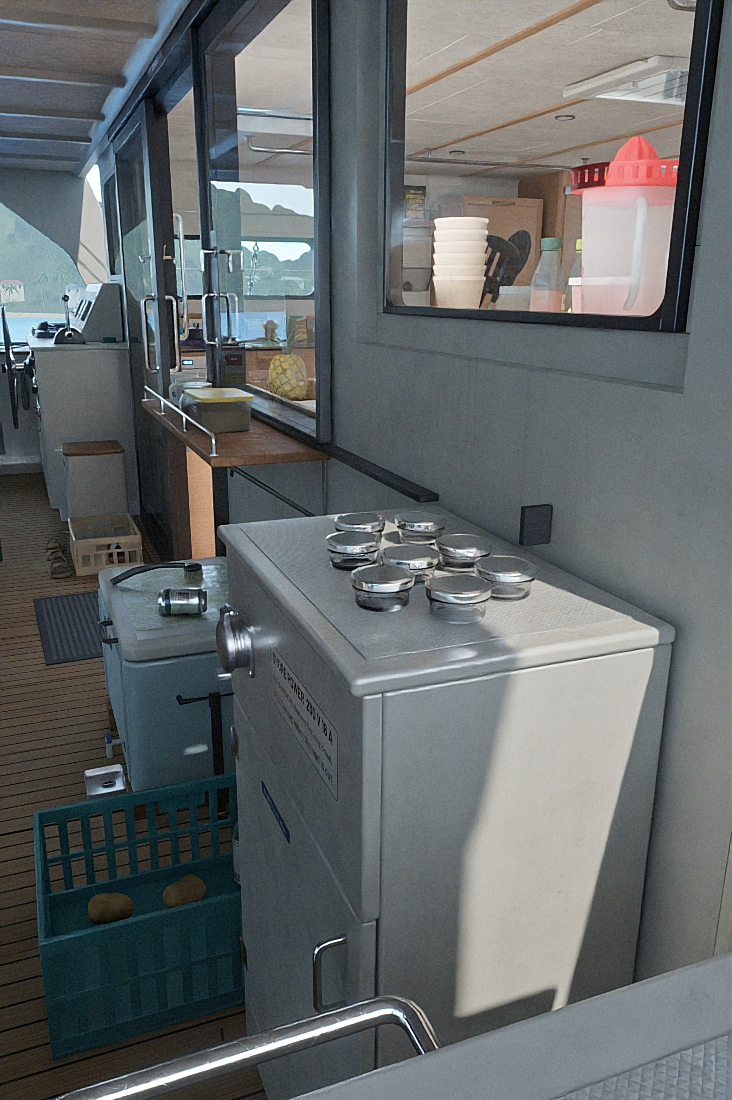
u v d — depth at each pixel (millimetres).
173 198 5499
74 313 5498
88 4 2545
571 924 949
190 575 2427
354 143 1549
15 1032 1527
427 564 972
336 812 881
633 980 1024
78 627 3323
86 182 6239
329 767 887
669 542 887
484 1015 938
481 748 834
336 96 1605
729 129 762
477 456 1245
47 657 3055
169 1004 1535
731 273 776
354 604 932
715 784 861
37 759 2404
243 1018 1556
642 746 912
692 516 852
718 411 807
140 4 2541
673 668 901
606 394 957
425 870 851
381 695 776
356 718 792
